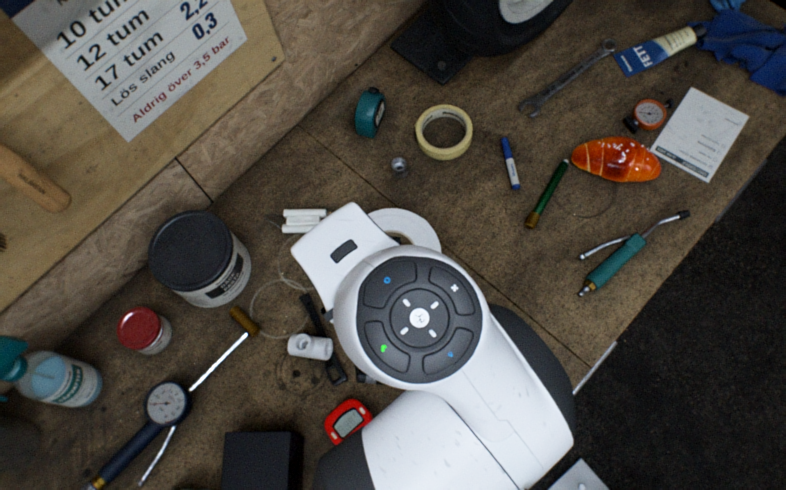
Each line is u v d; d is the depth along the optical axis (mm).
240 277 1019
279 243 1069
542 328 990
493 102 1138
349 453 394
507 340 394
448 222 1063
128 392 997
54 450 973
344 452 397
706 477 1701
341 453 398
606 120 1110
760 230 1932
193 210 987
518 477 384
